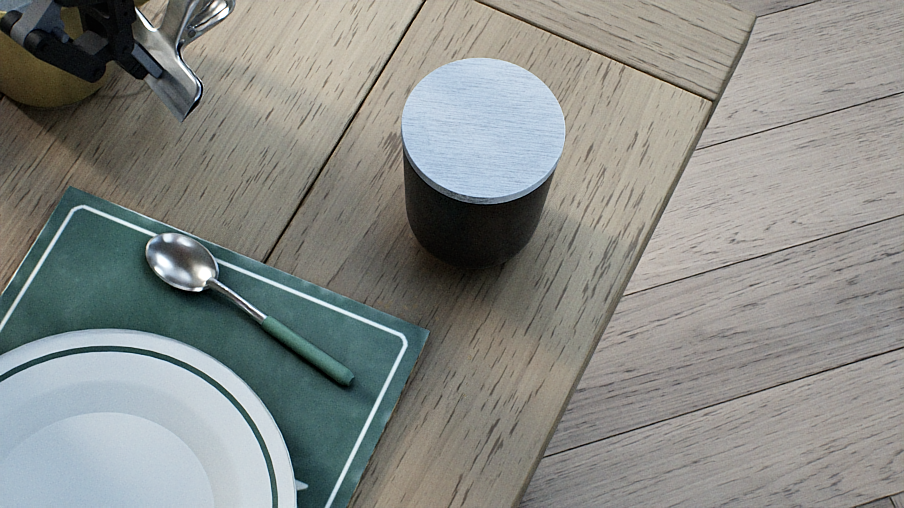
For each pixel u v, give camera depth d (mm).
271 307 927
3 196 956
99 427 884
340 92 999
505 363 925
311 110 992
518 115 874
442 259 929
